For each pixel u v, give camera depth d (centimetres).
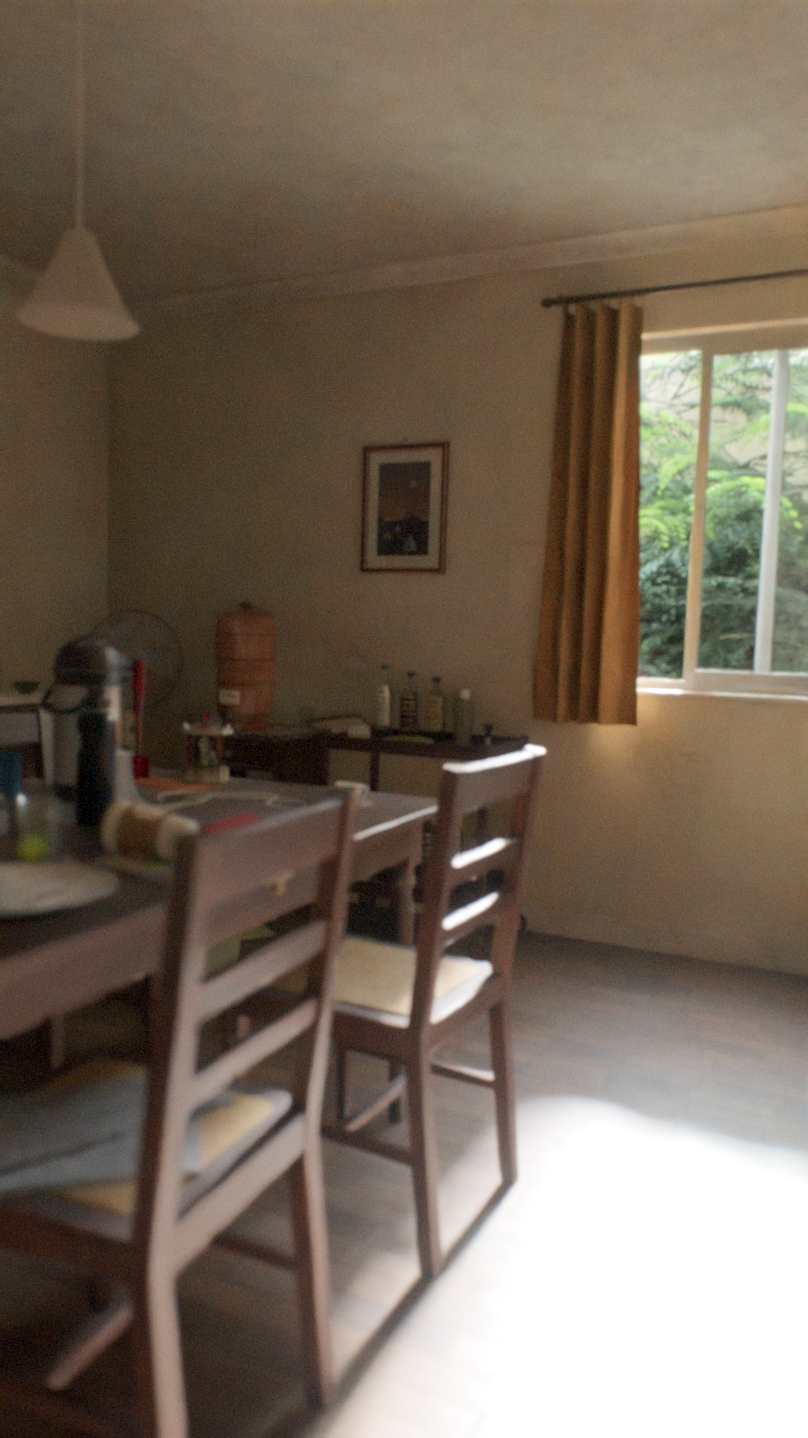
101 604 469.2
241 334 431.0
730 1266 183.9
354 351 408.4
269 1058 267.1
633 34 239.5
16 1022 122.1
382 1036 178.9
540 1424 145.5
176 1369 115.3
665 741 365.0
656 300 356.0
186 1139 133.7
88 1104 141.9
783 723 347.2
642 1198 205.5
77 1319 164.4
